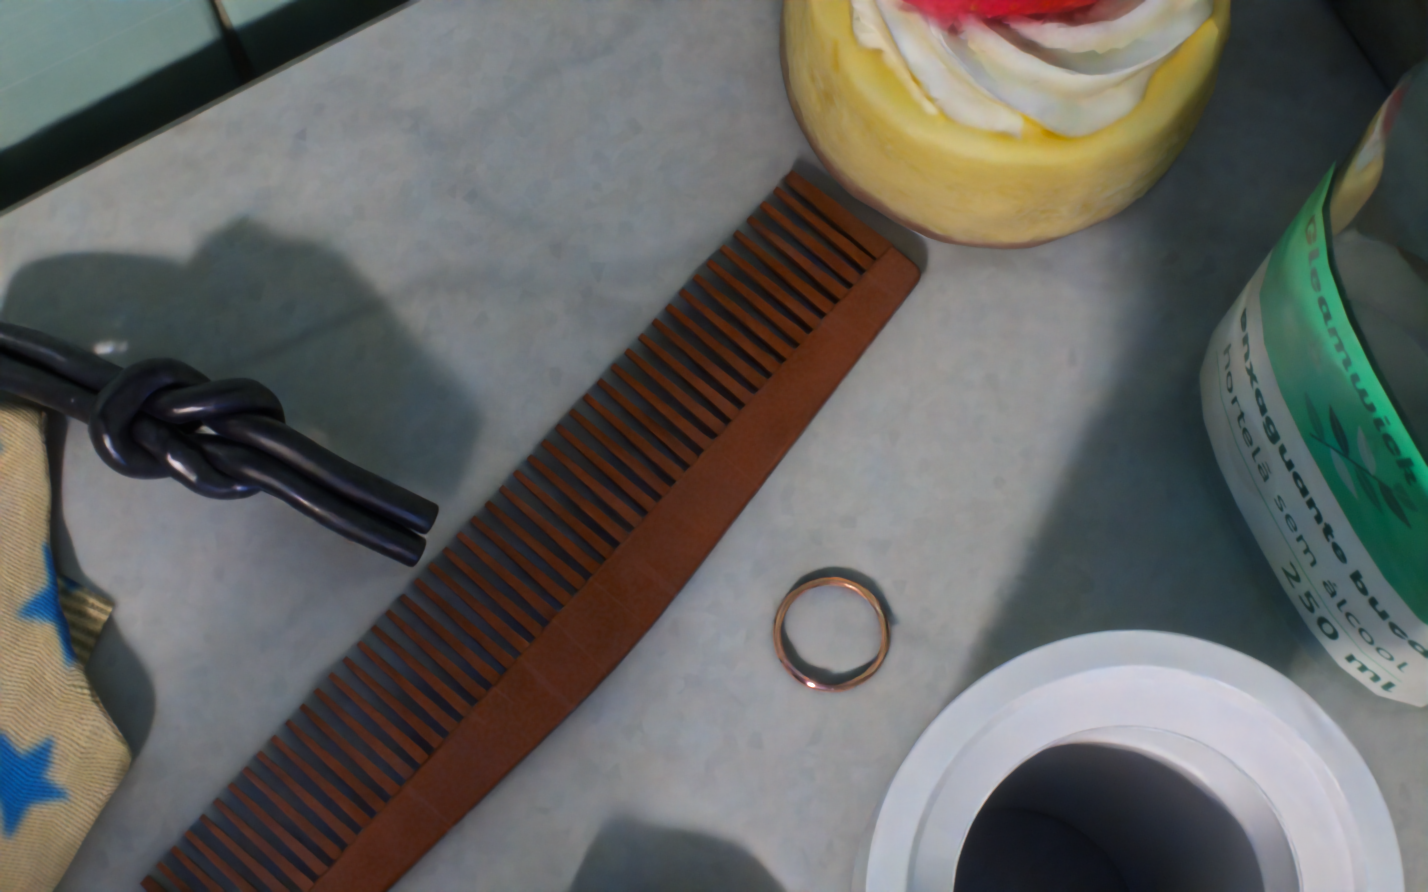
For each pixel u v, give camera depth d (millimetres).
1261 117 446
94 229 438
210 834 413
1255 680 295
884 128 409
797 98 435
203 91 488
